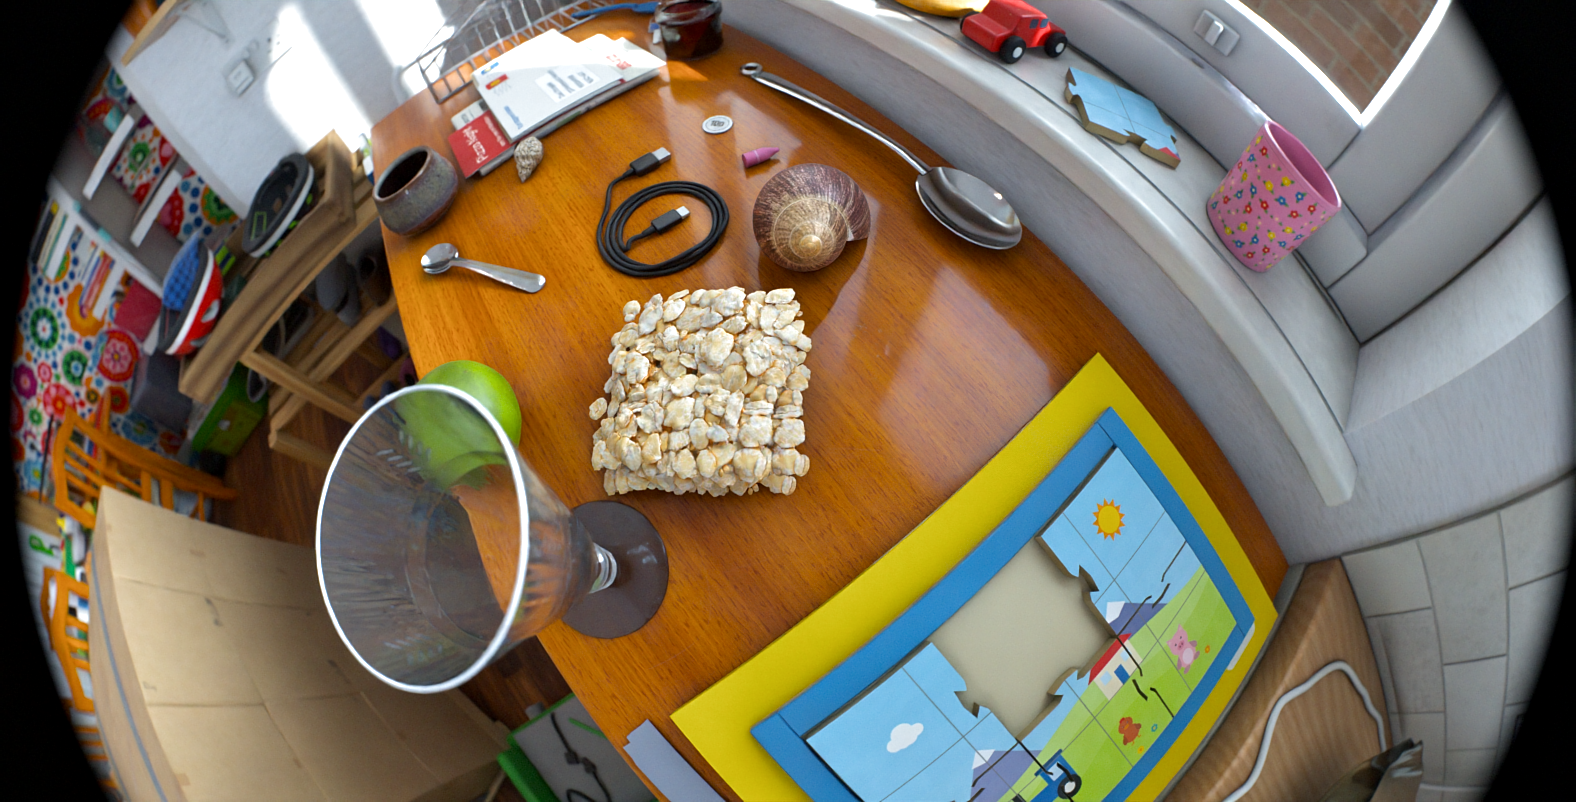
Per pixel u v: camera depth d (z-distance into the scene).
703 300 0.251
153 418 0.670
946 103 0.323
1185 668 0.198
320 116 0.515
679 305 0.255
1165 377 0.284
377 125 0.402
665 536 0.252
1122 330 0.295
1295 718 0.163
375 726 0.559
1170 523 0.226
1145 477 0.238
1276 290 0.205
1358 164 0.139
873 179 0.332
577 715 0.823
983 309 0.297
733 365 0.235
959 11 0.266
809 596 0.242
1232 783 0.156
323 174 0.597
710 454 0.226
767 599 0.242
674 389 0.238
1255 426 0.247
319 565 0.094
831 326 0.291
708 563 0.247
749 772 0.200
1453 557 0.088
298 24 0.324
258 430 1.159
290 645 0.524
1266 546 0.242
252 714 0.316
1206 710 0.197
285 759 0.311
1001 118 0.259
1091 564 0.220
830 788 0.190
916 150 0.345
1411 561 0.128
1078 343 0.290
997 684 0.210
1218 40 0.178
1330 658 0.173
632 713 0.220
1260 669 0.205
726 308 0.244
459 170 0.351
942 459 0.266
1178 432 0.271
